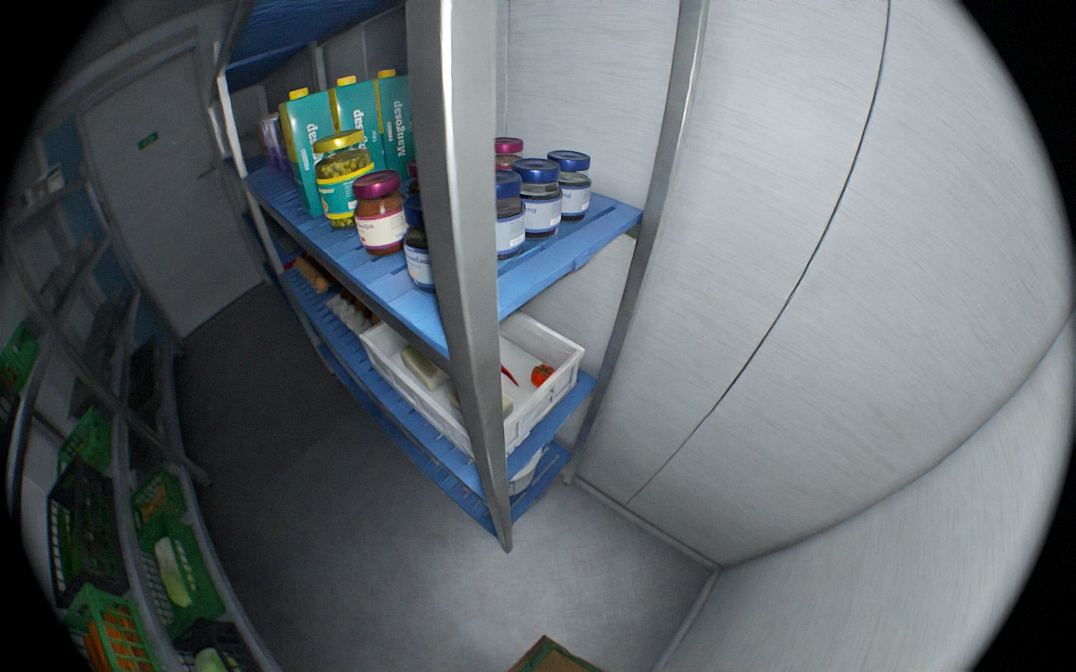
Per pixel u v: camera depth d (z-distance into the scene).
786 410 0.491
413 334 0.296
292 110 0.309
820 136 0.247
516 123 0.530
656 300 0.573
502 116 0.537
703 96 0.319
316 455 1.245
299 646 0.661
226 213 1.599
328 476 1.187
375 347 0.666
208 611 0.454
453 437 0.632
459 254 0.170
